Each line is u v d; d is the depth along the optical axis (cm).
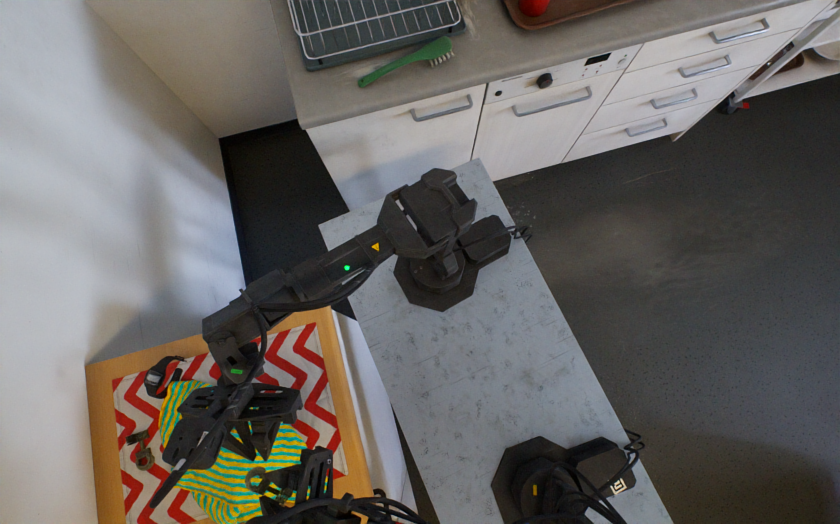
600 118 142.4
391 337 94.3
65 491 68.0
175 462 39.8
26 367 67.2
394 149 123.3
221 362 45.3
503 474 86.5
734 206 179.3
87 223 89.6
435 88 97.5
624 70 117.5
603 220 178.4
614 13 101.5
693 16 101.0
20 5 87.7
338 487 73.0
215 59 141.6
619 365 164.2
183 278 122.0
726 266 173.1
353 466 73.8
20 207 74.3
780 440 157.1
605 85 121.7
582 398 90.7
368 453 89.1
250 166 186.2
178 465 39.2
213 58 141.0
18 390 64.9
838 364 163.4
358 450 74.6
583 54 100.4
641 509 85.5
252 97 164.0
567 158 170.2
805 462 155.3
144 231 109.3
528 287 96.6
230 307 47.0
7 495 59.2
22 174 76.6
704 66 127.5
